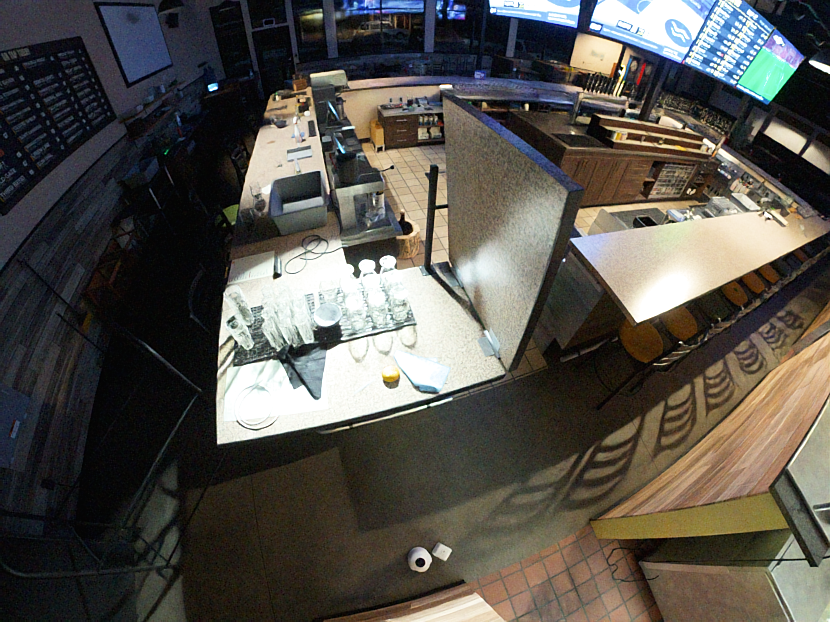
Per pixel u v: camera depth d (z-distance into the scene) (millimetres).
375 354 1381
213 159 5245
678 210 2936
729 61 2150
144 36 3041
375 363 1353
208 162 4856
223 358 1343
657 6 1653
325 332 1436
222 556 1534
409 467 2025
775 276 2434
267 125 3350
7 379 1195
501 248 1019
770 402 1390
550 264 763
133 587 1219
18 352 1329
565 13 1941
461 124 962
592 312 1900
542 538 1672
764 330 2705
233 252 1811
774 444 846
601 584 1414
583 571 1491
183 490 1784
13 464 1069
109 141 2612
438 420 2245
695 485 1110
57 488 1346
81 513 1464
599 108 5103
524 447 2095
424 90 4744
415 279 1662
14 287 1360
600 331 2273
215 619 1253
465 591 1295
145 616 1160
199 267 1761
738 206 2917
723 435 1571
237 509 1758
